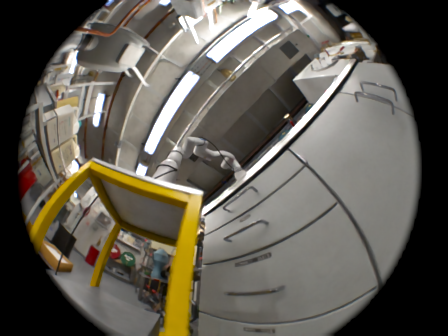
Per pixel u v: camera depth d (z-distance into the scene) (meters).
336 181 0.158
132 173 0.229
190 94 1.178
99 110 1.060
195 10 0.194
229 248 0.303
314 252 0.123
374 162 0.079
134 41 0.300
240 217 0.356
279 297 0.102
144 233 0.377
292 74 1.040
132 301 0.371
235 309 0.129
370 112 0.086
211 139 1.340
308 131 0.293
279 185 0.300
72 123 0.230
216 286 0.224
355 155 0.129
